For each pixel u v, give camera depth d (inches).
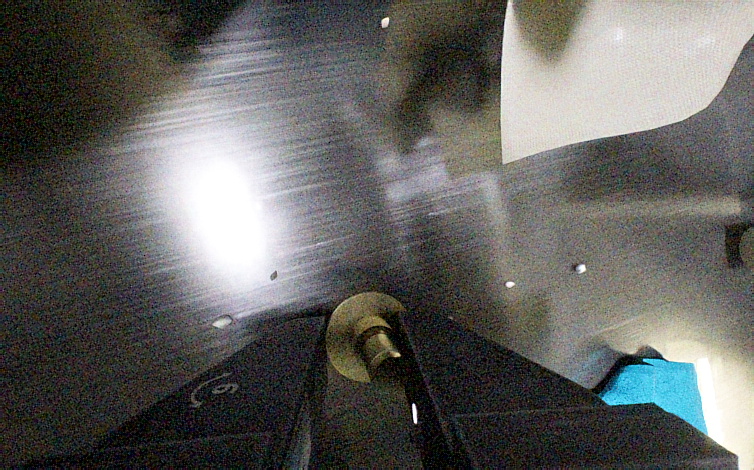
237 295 5.02
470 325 5.90
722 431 7.31
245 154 5.01
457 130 5.78
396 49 5.51
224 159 4.95
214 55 4.89
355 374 4.85
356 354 4.37
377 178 5.47
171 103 4.78
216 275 4.95
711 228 7.13
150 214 4.74
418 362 3.30
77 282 4.56
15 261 4.40
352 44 5.34
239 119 4.98
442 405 2.59
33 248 4.44
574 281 6.37
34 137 4.42
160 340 4.80
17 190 4.39
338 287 5.36
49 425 4.51
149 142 4.72
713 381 7.22
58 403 4.53
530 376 2.99
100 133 4.59
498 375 3.02
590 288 6.46
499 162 5.97
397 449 5.63
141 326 4.74
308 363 3.36
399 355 3.71
